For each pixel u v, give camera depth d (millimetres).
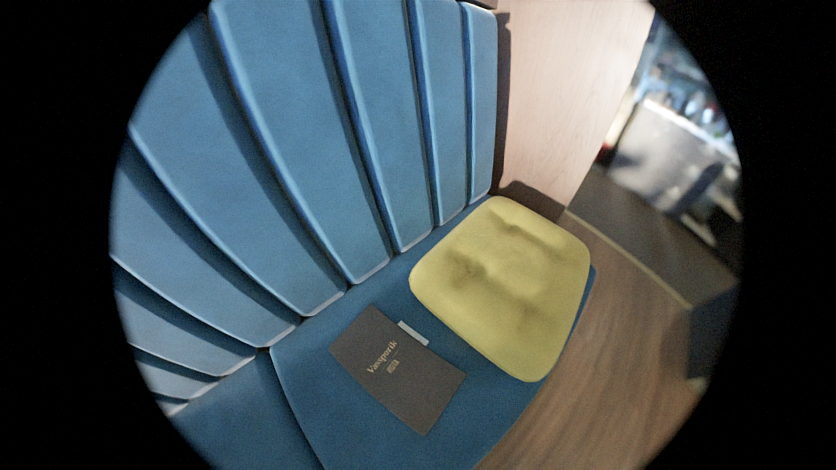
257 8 75
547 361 220
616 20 144
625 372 504
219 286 171
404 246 410
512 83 389
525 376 226
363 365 271
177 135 85
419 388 249
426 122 298
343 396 240
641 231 1059
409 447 191
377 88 208
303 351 284
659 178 1103
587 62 235
